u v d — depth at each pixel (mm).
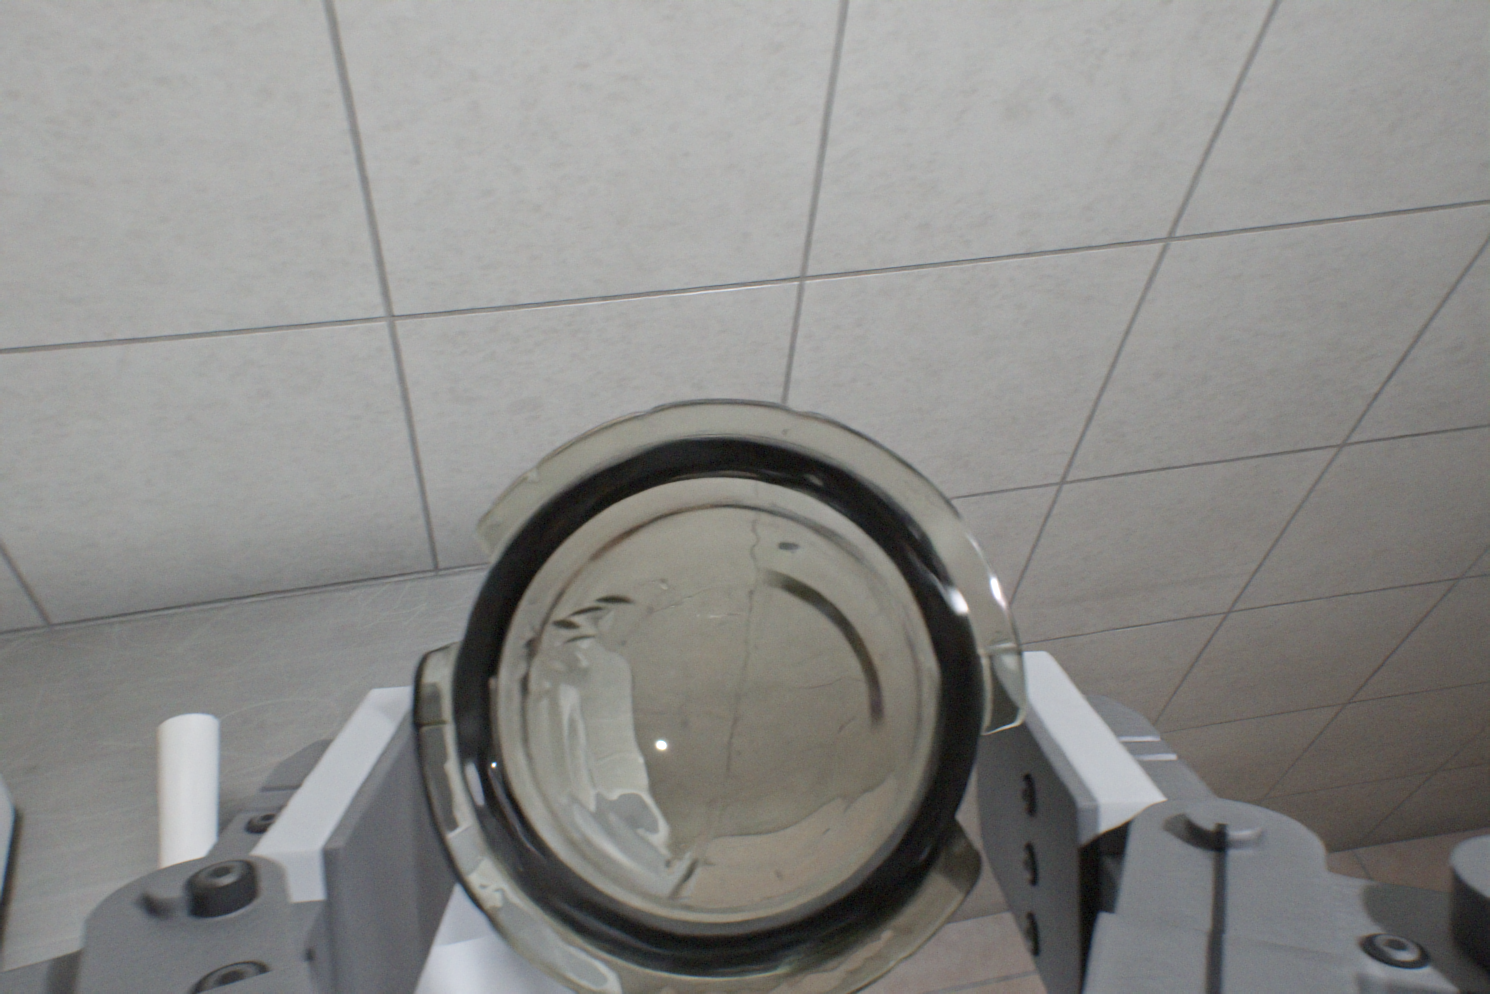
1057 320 526
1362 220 522
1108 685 805
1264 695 868
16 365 427
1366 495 692
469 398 483
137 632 508
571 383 489
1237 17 430
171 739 435
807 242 461
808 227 456
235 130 379
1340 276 546
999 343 528
